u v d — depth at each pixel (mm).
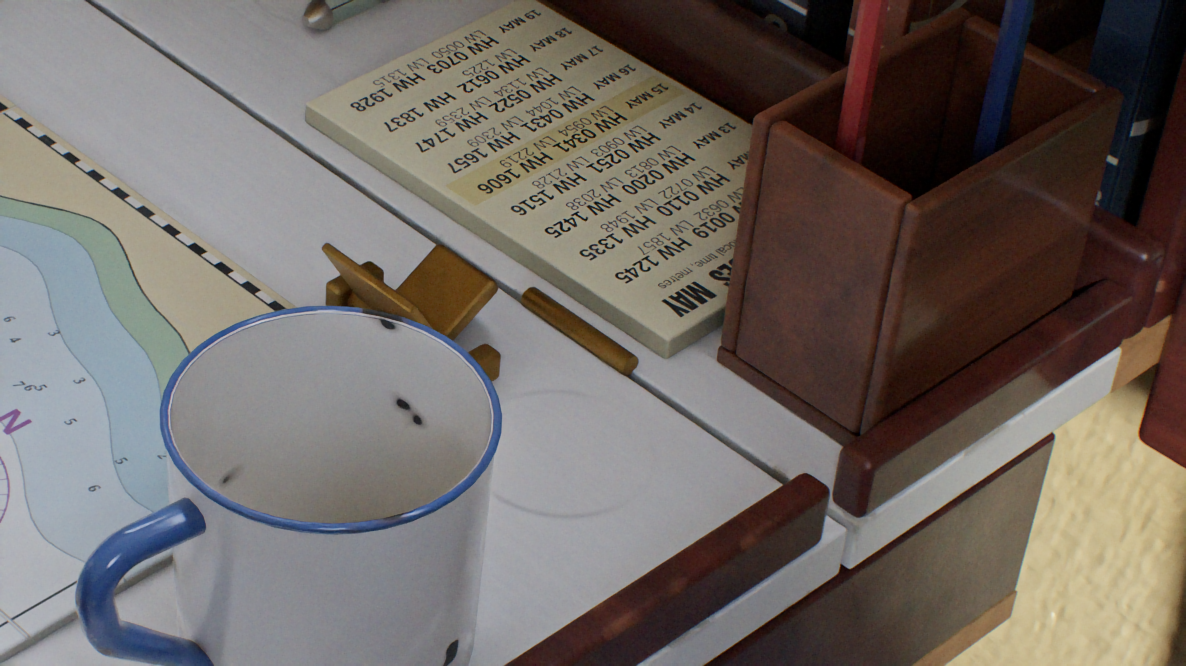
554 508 732
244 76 893
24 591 696
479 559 654
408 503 702
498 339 789
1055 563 1235
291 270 811
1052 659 1235
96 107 876
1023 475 793
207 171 850
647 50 901
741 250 753
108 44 905
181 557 648
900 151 782
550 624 698
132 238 815
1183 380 810
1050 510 1237
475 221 825
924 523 763
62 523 716
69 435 744
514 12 914
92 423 748
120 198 831
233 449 685
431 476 690
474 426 661
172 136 864
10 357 769
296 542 612
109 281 798
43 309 787
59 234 815
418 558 624
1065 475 1231
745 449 755
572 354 784
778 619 730
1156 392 821
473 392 656
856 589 752
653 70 889
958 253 720
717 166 847
